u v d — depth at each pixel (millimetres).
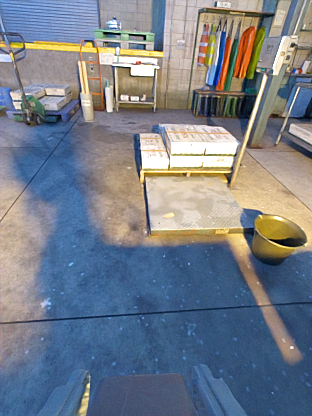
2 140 2954
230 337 1055
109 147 2953
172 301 1191
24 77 4469
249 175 2489
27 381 878
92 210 1808
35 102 3491
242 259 1462
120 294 1208
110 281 1271
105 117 4182
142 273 1328
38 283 1236
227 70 4534
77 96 4772
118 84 4705
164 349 998
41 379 885
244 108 4685
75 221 1685
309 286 1316
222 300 1211
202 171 2208
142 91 4832
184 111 4955
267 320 1133
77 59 4368
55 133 3294
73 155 2679
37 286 1221
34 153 2666
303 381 927
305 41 4543
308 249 1572
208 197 1911
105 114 4365
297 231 1402
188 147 2073
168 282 1287
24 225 1618
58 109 3765
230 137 2235
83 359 949
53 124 3651
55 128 3486
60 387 125
